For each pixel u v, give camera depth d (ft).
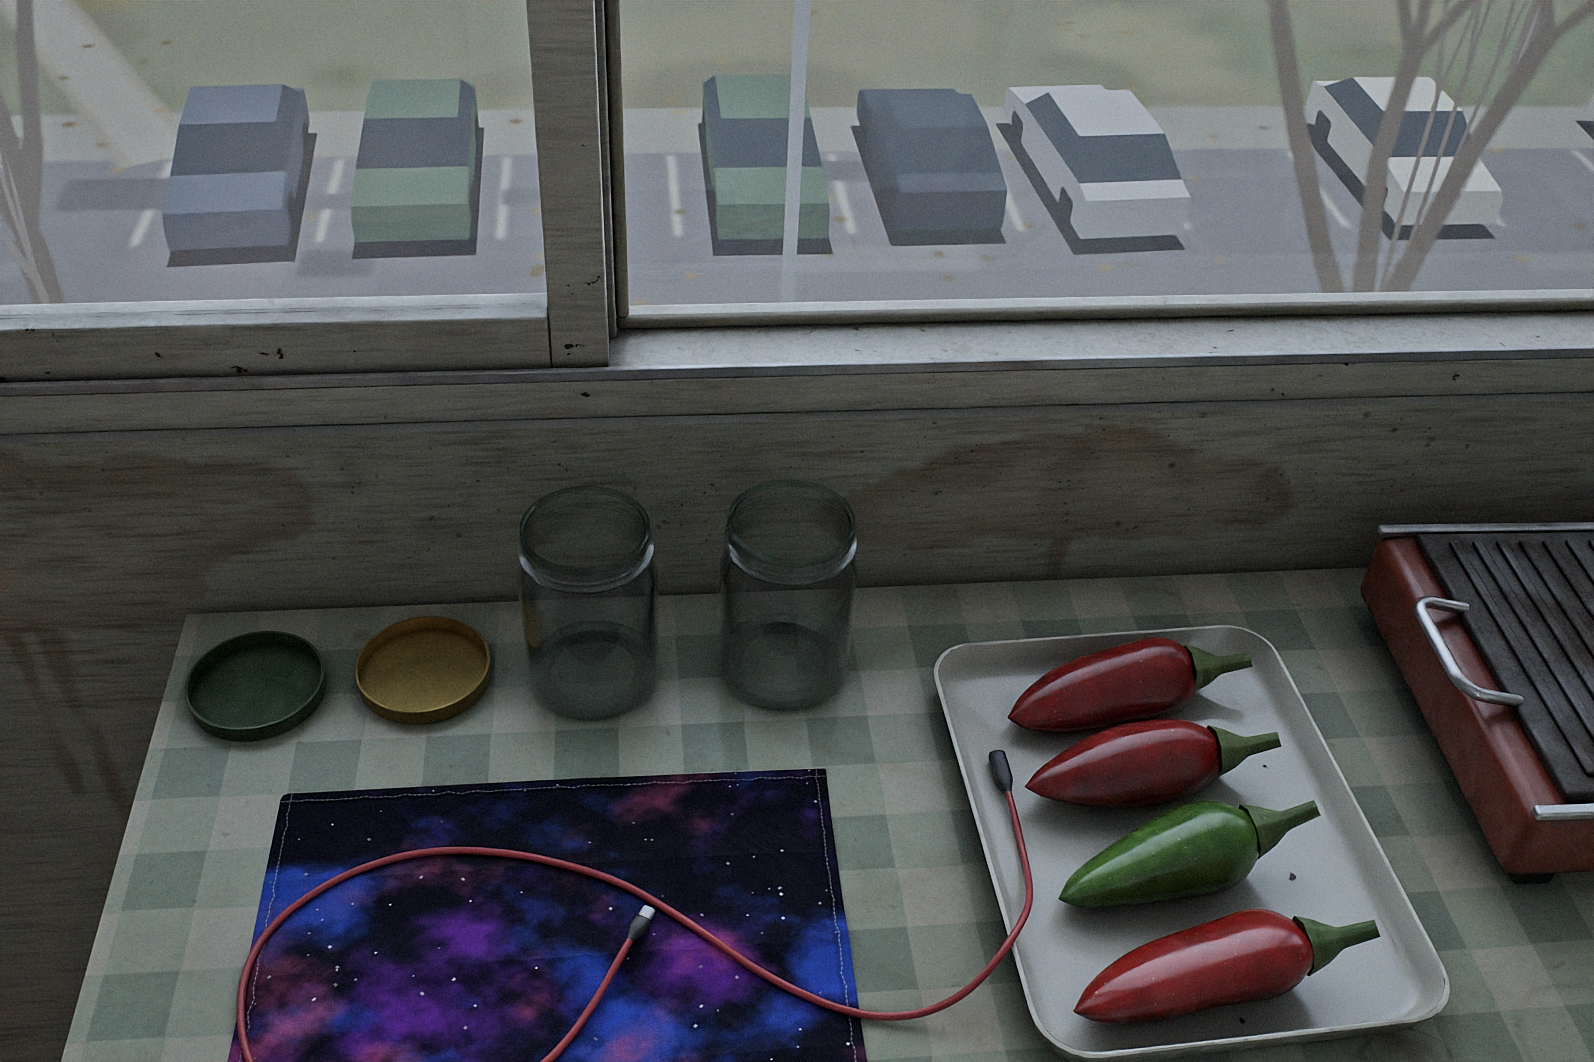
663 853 2.853
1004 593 3.458
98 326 2.910
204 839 2.841
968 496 3.354
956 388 3.183
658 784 2.985
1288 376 3.252
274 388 3.009
